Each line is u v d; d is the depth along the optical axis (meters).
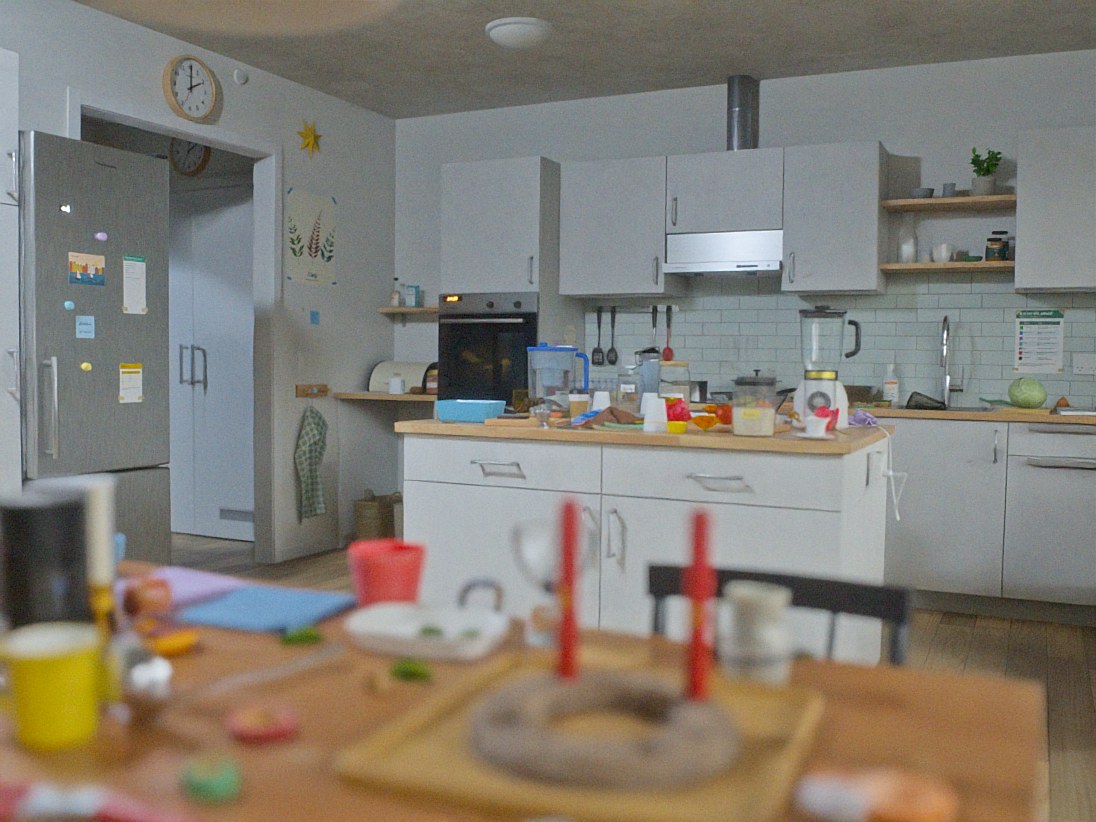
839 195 4.776
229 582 1.584
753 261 4.922
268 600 1.488
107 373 3.588
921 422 4.443
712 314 5.424
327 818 0.793
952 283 4.891
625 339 5.648
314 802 0.821
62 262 3.400
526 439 3.017
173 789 0.839
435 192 6.155
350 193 5.873
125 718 1.002
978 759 0.923
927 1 4.040
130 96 4.420
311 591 1.570
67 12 4.105
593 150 5.692
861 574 2.969
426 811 0.809
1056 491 4.216
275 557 5.382
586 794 0.830
